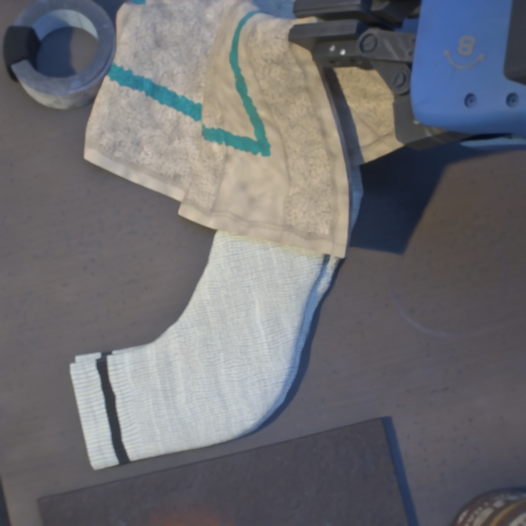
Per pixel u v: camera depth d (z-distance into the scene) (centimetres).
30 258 61.4
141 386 58.7
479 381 60.4
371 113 52.4
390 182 62.2
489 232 61.8
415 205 62.0
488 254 61.6
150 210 61.9
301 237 57.8
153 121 61.6
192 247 61.6
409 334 60.8
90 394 58.6
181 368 58.9
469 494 59.4
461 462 59.7
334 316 61.0
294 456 59.0
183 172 61.7
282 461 58.9
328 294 61.2
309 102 51.9
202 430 58.3
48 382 60.3
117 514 58.4
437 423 60.0
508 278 61.3
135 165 61.6
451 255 61.5
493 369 60.5
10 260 61.4
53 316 60.9
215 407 58.5
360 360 60.6
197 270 61.4
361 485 58.7
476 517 54.5
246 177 58.9
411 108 42.9
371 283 61.3
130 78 60.4
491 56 38.7
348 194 55.2
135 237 61.7
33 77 60.1
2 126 62.7
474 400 60.2
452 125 40.2
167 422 58.4
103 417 58.4
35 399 60.2
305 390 60.3
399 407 60.2
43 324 60.9
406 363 60.6
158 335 60.8
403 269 61.4
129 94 60.7
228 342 59.1
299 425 60.0
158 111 61.5
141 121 61.4
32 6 60.7
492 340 60.8
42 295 61.1
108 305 61.0
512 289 61.2
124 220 61.8
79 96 60.9
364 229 61.8
